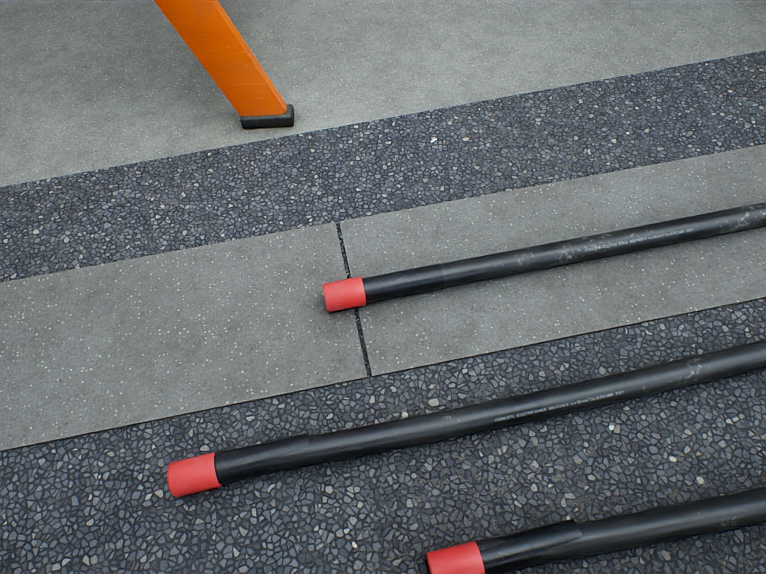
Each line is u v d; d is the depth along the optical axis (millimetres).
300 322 770
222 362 743
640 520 595
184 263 830
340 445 649
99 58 1104
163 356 751
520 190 878
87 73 1081
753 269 786
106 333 773
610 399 675
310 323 768
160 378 734
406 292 765
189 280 814
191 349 755
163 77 1065
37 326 783
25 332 779
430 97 1006
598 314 758
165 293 804
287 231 854
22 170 950
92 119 1011
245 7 1176
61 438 697
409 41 1093
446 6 1149
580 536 587
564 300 772
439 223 850
